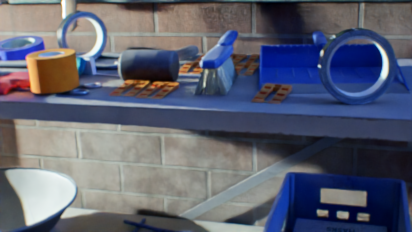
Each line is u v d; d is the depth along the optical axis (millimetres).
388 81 851
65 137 1545
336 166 1362
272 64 1149
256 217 1455
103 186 1554
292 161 1368
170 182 1495
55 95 978
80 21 1442
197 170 1464
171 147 1467
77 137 1535
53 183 1478
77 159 1553
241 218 1467
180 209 1508
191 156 1458
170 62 1014
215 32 1355
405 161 1314
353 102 861
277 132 838
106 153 1524
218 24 1348
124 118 900
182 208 1506
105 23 1425
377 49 1120
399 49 1252
